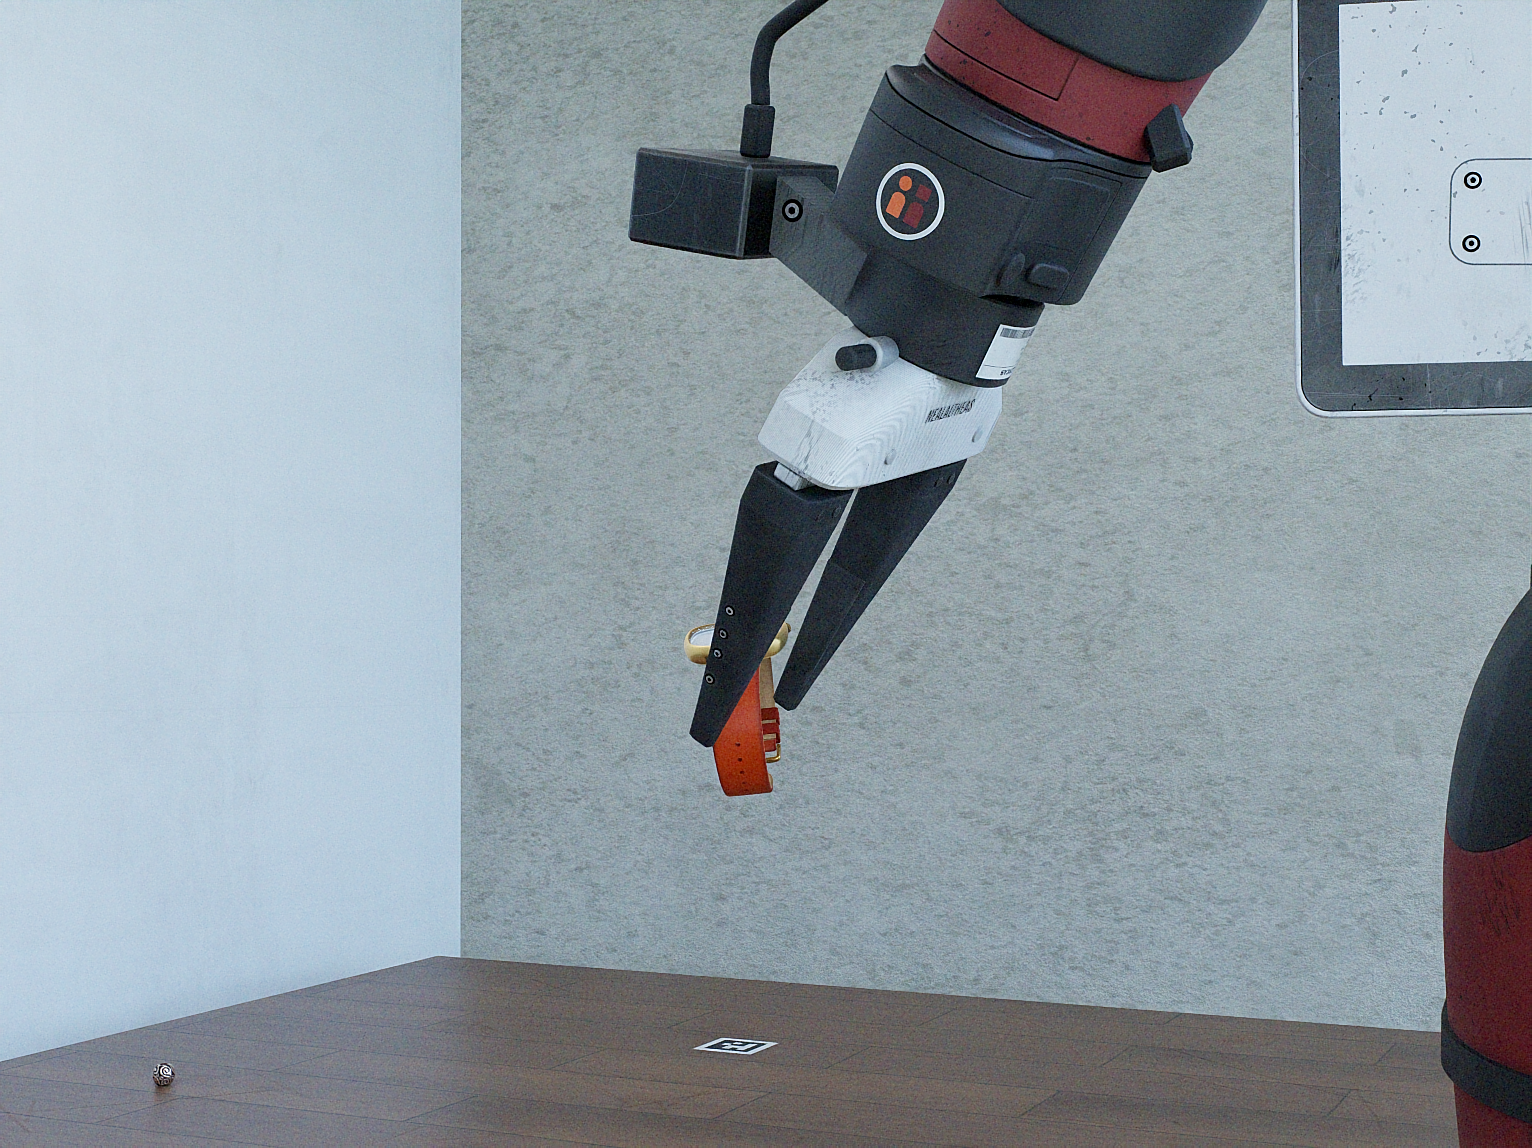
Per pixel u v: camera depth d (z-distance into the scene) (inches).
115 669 73.71
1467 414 28.75
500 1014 70.71
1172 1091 58.60
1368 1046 64.85
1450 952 28.43
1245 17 25.46
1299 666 77.91
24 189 70.13
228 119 79.59
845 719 85.51
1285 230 78.49
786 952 86.38
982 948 82.84
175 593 76.56
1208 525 79.45
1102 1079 60.19
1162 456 80.25
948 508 83.85
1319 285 29.15
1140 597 80.49
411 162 90.44
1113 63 24.97
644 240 28.65
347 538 85.96
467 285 93.63
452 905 92.49
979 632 83.18
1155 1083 59.64
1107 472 81.15
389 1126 54.71
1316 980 77.40
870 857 84.92
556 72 91.94
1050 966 81.66
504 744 92.29
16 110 69.86
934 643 83.97
